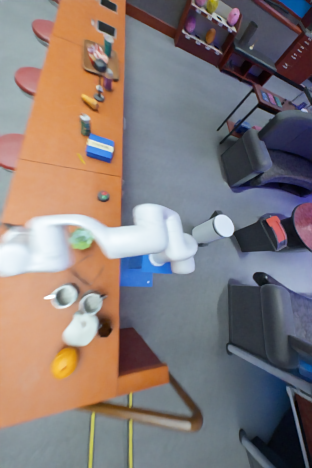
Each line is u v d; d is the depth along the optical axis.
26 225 0.801
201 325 1.693
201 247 1.999
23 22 2.574
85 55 1.296
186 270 0.613
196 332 1.653
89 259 0.851
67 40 1.297
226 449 1.424
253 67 3.887
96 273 0.842
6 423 0.587
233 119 3.212
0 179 1.773
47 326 0.709
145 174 2.052
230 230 1.652
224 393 1.563
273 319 1.358
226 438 1.450
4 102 2.059
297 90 5.097
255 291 1.610
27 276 0.740
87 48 1.341
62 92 1.122
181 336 1.590
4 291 0.697
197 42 3.253
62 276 0.786
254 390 1.672
